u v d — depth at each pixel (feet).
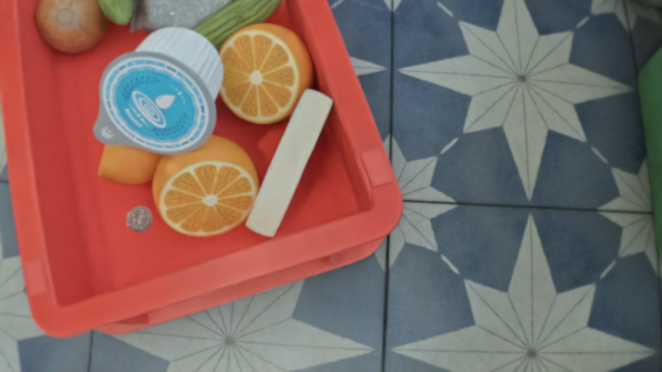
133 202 1.758
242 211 1.626
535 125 1.804
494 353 1.615
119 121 1.409
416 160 1.783
